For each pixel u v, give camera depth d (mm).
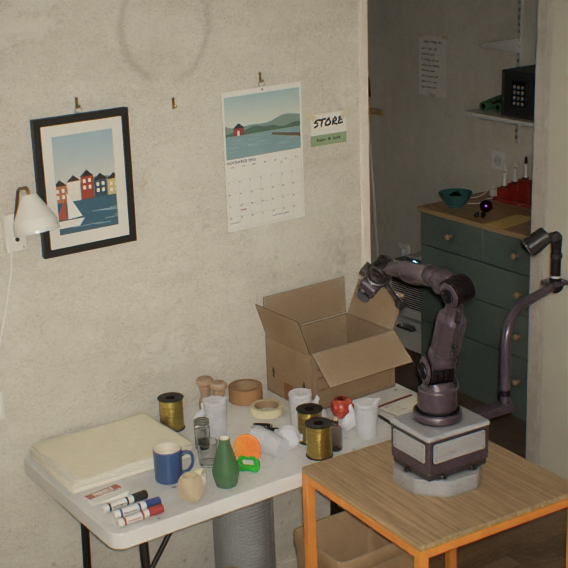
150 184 3760
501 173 5989
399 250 6704
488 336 5636
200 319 3976
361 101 4127
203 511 3359
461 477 3296
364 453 3560
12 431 3688
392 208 6738
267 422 3860
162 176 3777
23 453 3725
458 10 6015
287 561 4405
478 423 3308
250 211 3979
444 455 3268
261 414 3882
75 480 3454
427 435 3243
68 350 3731
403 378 6117
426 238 5860
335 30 4015
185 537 4142
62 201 3590
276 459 3609
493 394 5731
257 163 3952
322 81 4032
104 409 3850
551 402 4940
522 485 3340
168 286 3879
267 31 3871
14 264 3569
